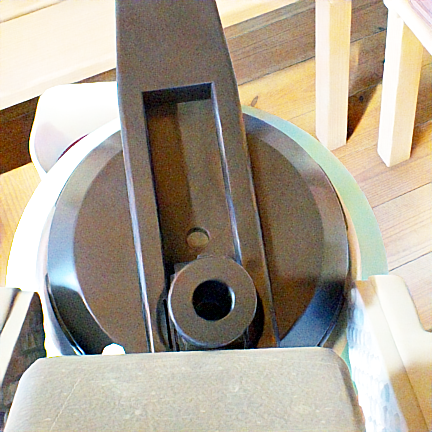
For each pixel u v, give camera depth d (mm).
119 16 191
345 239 188
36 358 175
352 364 188
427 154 1696
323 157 229
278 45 1872
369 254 221
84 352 177
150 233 177
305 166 190
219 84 188
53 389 84
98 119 772
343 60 1530
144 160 181
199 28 192
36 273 205
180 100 195
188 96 193
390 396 149
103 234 180
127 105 185
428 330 1479
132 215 178
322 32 1488
